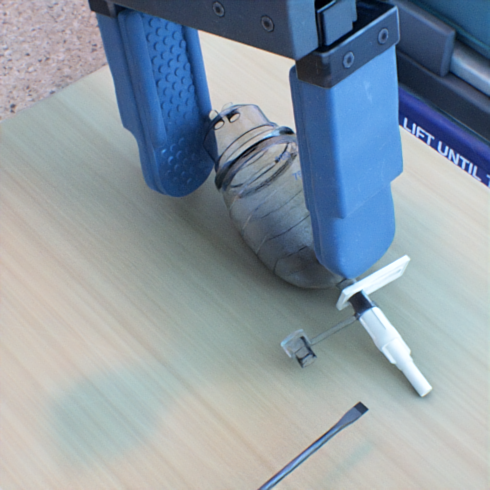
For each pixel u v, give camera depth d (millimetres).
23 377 356
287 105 443
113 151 425
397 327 370
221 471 334
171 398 351
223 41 470
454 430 344
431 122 842
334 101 303
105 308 375
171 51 370
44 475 333
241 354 363
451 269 387
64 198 409
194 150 395
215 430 344
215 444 340
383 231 349
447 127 834
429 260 390
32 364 360
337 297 379
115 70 369
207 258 390
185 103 383
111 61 368
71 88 449
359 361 361
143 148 383
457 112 899
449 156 845
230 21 298
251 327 370
